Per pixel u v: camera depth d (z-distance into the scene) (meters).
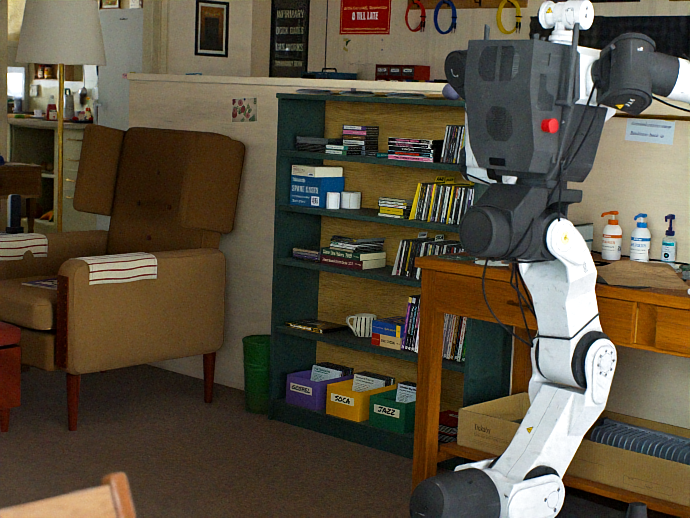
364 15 7.918
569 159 2.860
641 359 3.897
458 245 4.154
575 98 2.802
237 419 4.674
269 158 4.927
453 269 3.606
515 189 2.879
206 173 4.735
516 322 3.486
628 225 3.895
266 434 4.487
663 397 3.855
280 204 4.587
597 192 3.960
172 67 8.138
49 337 4.411
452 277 3.624
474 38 7.367
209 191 4.755
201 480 3.936
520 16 7.091
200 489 3.848
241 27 8.535
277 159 4.564
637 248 3.756
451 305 3.634
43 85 10.165
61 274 4.345
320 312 4.791
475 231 2.840
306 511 3.685
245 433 4.489
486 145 2.893
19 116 9.459
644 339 3.245
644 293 3.203
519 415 4.026
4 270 4.870
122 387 5.094
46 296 4.469
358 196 4.544
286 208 4.554
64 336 4.351
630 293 3.230
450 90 4.132
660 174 3.810
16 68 10.320
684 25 6.457
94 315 4.382
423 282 3.705
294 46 8.336
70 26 5.289
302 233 4.689
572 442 3.079
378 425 4.348
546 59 2.780
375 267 4.452
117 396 4.945
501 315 3.518
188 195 4.697
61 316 4.354
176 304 4.643
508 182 3.192
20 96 10.308
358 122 4.597
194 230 4.860
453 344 4.145
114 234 5.168
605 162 3.934
